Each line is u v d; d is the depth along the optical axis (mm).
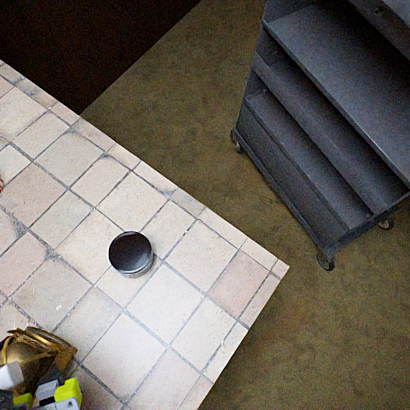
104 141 739
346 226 1160
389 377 1338
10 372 358
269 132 1300
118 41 1650
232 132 1599
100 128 1697
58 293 615
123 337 594
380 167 1107
